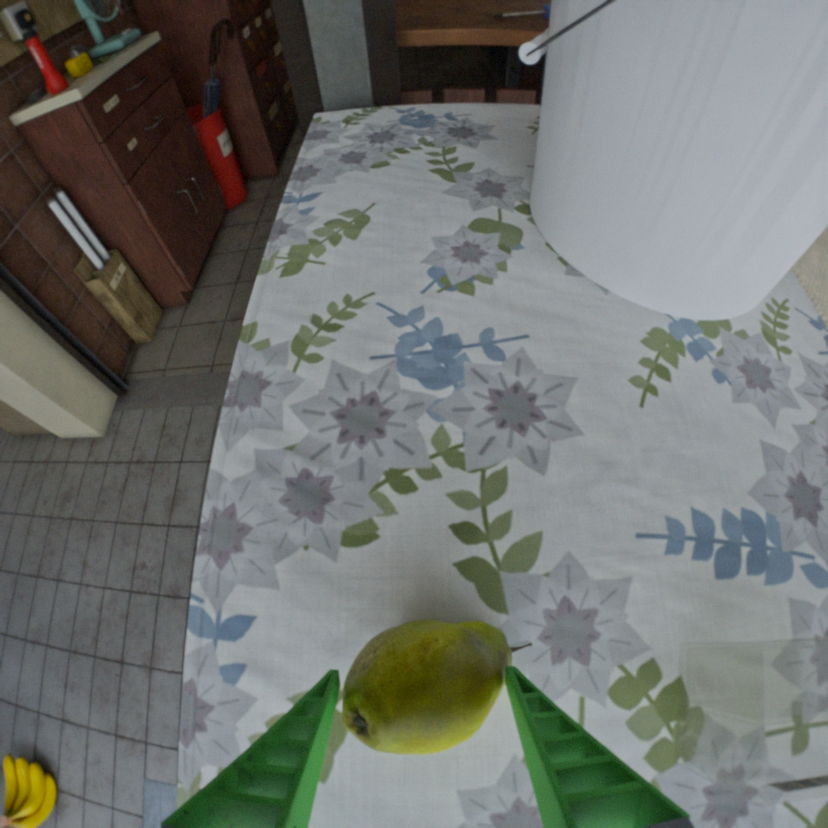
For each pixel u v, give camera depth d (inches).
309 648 8.14
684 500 9.25
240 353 12.07
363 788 6.68
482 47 114.88
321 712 5.01
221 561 9.11
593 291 12.66
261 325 12.56
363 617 8.45
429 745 5.15
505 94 23.63
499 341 11.80
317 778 4.28
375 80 20.19
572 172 10.80
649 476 9.62
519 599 8.48
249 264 61.22
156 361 52.94
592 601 8.32
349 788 6.68
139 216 42.71
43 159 33.38
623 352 11.46
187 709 7.43
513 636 8.10
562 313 12.24
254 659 8.02
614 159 9.23
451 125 18.76
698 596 8.11
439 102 88.86
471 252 13.70
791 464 9.43
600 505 9.37
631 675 7.46
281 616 8.49
